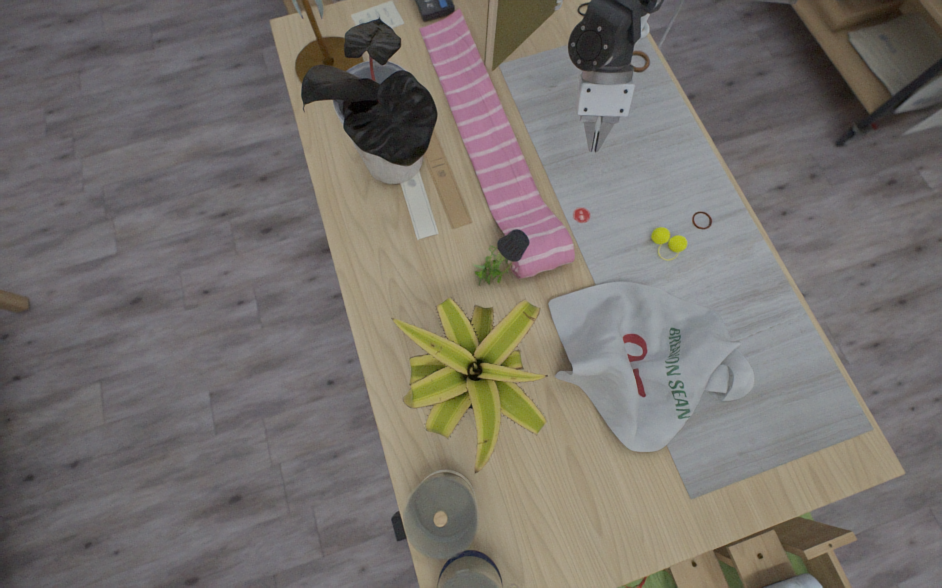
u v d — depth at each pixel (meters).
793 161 1.655
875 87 1.518
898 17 1.575
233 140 1.706
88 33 1.866
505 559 0.629
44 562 1.295
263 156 1.684
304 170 1.665
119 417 1.411
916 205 1.597
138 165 1.678
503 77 0.871
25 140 1.716
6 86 1.791
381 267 0.759
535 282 0.748
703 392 0.692
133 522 1.323
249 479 1.354
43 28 1.877
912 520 1.303
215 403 1.421
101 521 1.325
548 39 0.897
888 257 1.541
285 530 1.313
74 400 1.428
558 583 0.620
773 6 1.871
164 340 1.482
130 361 1.463
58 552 1.302
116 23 1.880
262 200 1.630
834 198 1.609
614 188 0.797
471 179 0.806
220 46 1.839
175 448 1.383
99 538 1.312
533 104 0.851
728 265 0.752
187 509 1.332
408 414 0.688
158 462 1.371
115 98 1.769
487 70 0.877
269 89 1.774
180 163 1.679
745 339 0.716
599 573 0.623
